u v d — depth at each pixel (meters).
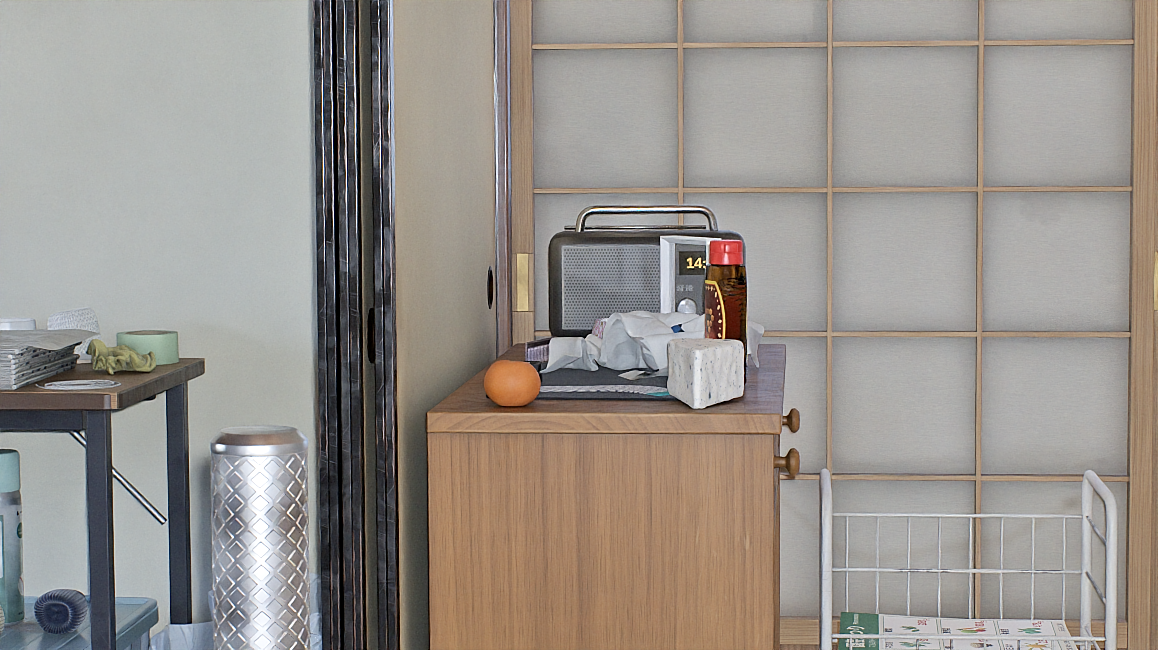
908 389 3.701
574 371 3.217
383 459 2.744
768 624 2.790
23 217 3.765
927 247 3.682
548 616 2.811
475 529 2.811
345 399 2.706
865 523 3.722
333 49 2.716
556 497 2.800
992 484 3.700
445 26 3.147
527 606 2.813
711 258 3.014
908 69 3.664
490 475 2.805
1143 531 3.657
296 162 3.721
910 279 3.688
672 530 2.791
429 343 3.014
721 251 3.004
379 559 2.753
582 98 3.711
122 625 3.485
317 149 2.721
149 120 3.736
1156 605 3.700
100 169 3.748
